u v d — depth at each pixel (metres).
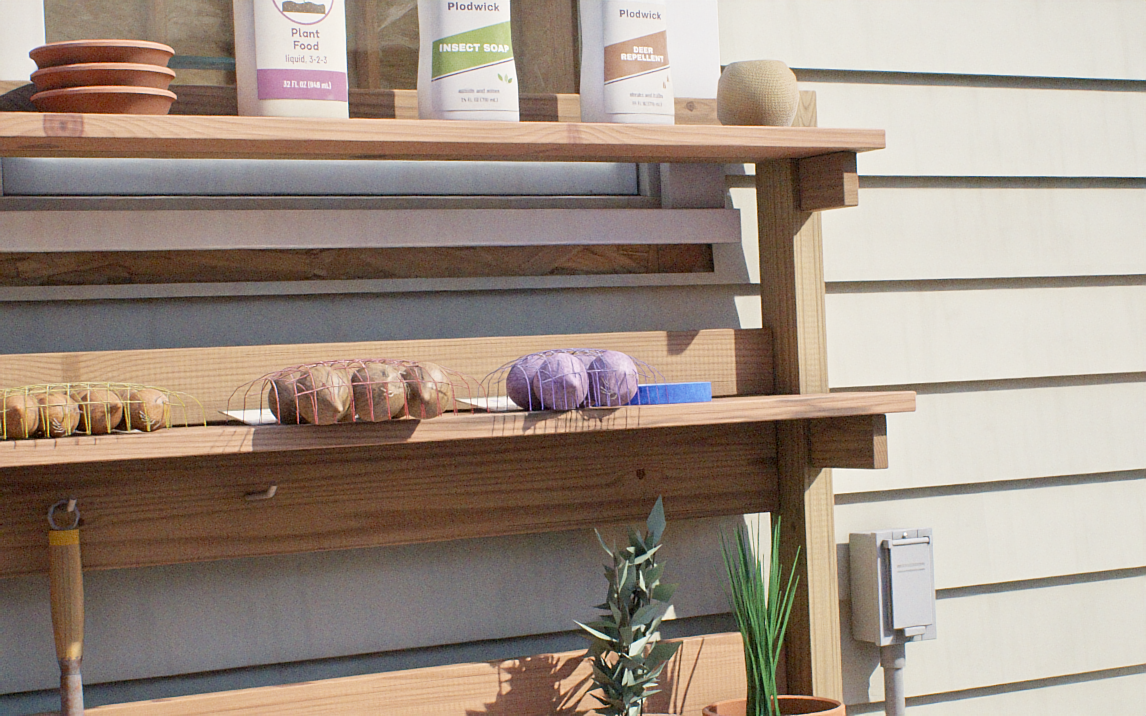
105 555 1.961
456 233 2.156
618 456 2.225
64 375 1.945
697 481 2.271
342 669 2.136
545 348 2.185
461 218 2.159
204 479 2.008
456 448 2.135
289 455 2.049
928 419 2.491
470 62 2.028
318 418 1.853
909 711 2.475
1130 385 2.646
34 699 1.988
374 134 1.945
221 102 2.021
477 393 2.147
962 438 2.511
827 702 2.243
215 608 2.068
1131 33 2.648
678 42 2.300
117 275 2.034
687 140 2.106
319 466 2.064
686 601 2.320
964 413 2.517
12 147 1.862
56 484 1.940
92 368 1.958
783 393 2.309
